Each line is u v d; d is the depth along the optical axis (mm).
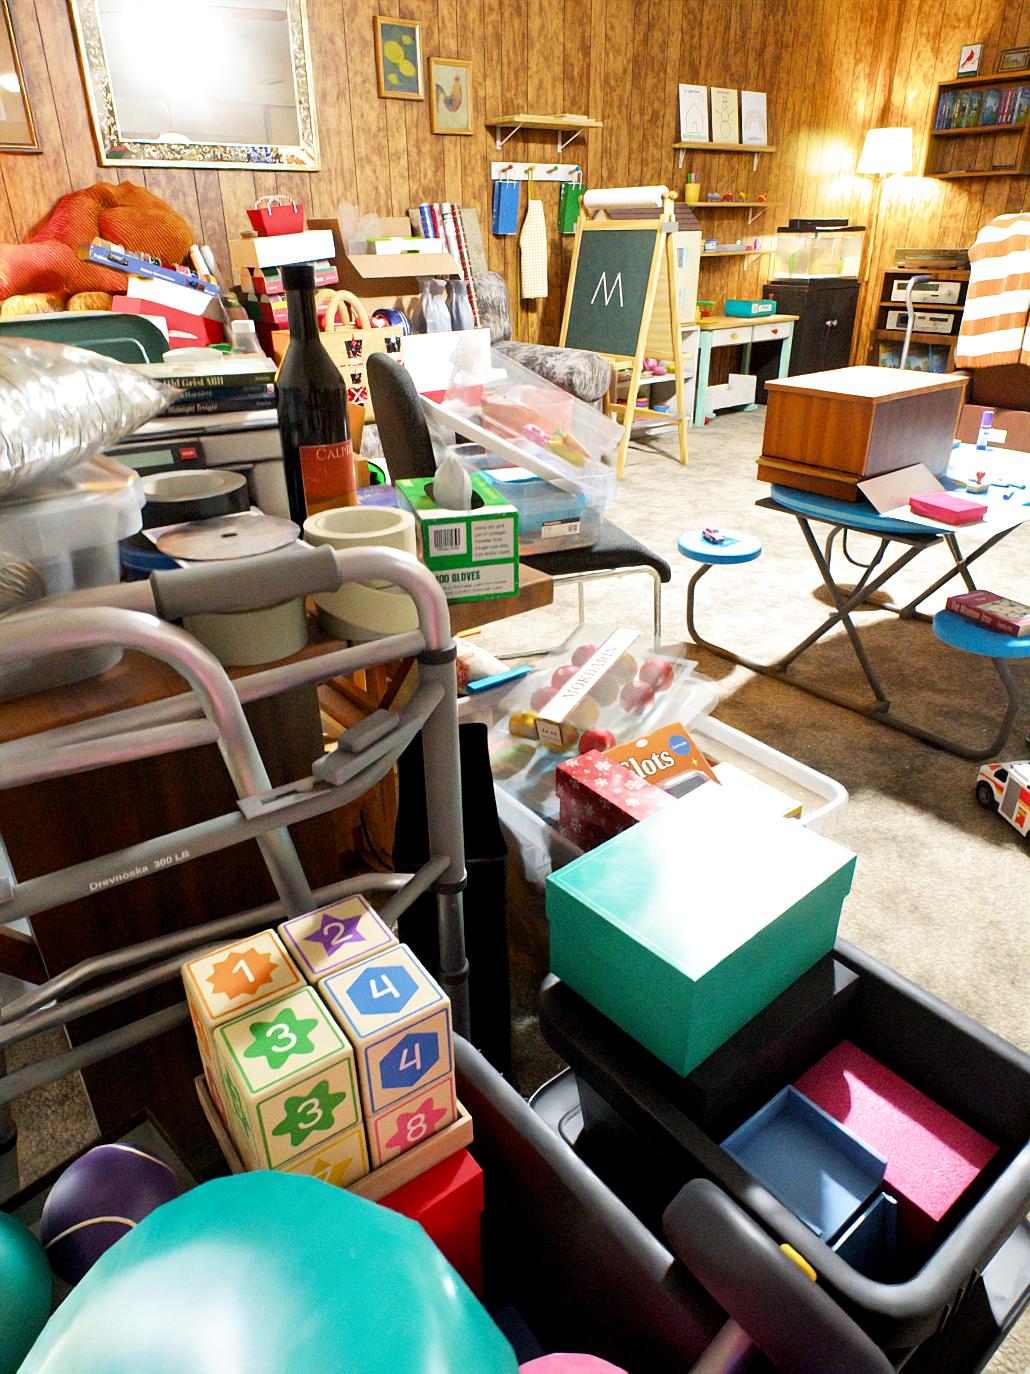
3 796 750
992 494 2033
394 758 684
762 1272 490
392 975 624
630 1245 601
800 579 3002
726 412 5674
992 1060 808
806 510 2020
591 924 797
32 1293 481
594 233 4143
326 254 3321
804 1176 773
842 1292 626
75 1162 548
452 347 3464
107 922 852
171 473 902
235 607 636
